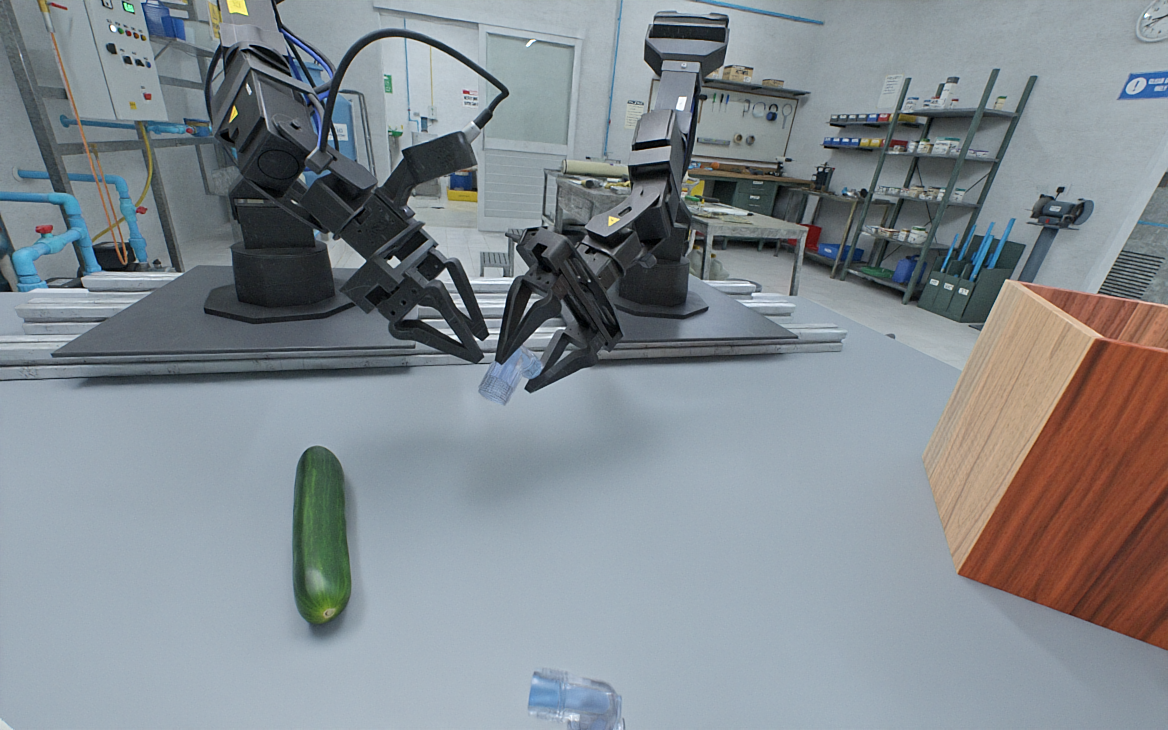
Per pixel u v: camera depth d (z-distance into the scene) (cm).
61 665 28.2
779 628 34.7
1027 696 31.8
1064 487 35.4
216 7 321.4
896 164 483.8
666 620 34.5
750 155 619.4
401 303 35.6
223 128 36.9
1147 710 31.6
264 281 66.0
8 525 36.9
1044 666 33.8
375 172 490.7
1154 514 33.6
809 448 56.9
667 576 38.0
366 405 56.8
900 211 481.1
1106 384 32.4
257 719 26.6
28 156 219.0
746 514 45.4
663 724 28.2
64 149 187.3
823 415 64.7
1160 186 414.5
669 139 46.3
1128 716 31.1
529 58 512.2
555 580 36.7
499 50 502.2
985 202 406.2
